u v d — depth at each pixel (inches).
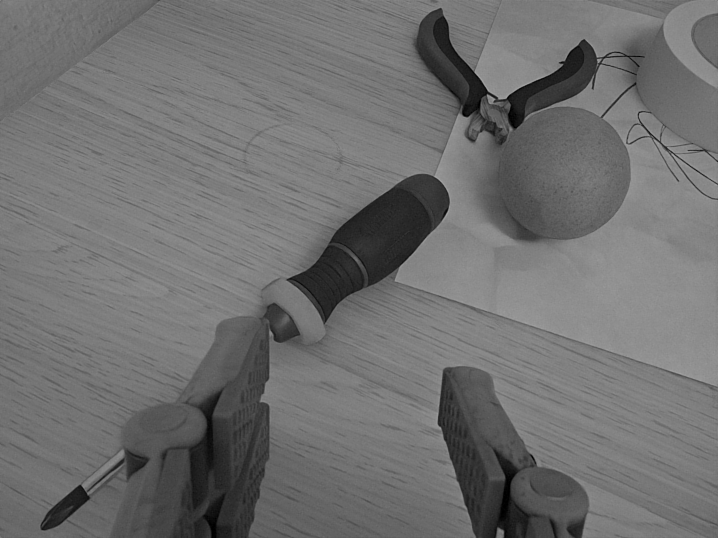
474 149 12.92
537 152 9.99
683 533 8.51
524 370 9.86
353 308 10.30
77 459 8.44
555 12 16.51
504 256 11.22
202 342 9.69
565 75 14.04
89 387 9.08
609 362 10.08
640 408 9.62
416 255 11.06
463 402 5.72
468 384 5.98
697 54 13.24
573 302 10.72
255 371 5.38
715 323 10.69
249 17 15.24
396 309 10.36
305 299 8.92
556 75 14.01
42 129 12.26
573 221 9.97
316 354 9.72
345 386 9.43
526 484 4.54
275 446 8.78
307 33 15.02
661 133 13.75
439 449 8.95
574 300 10.74
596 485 8.82
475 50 15.18
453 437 5.81
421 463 8.80
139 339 9.63
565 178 9.69
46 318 9.72
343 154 12.54
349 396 9.34
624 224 11.95
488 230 11.57
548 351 10.11
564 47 15.52
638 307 10.77
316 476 8.57
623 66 15.23
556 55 15.28
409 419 9.19
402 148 12.80
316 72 14.12
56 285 10.10
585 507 4.36
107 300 10.01
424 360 9.82
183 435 4.08
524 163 10.13
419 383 9.56
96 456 8.49
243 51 14.37
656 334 10.45
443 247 11.23
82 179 11.55
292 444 8.82
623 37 16.03
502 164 10.79
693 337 10.48
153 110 12.88
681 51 13.26
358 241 9.70
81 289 10.09
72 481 8.26
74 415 8.81
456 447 5.64
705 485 8.95
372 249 9.70
